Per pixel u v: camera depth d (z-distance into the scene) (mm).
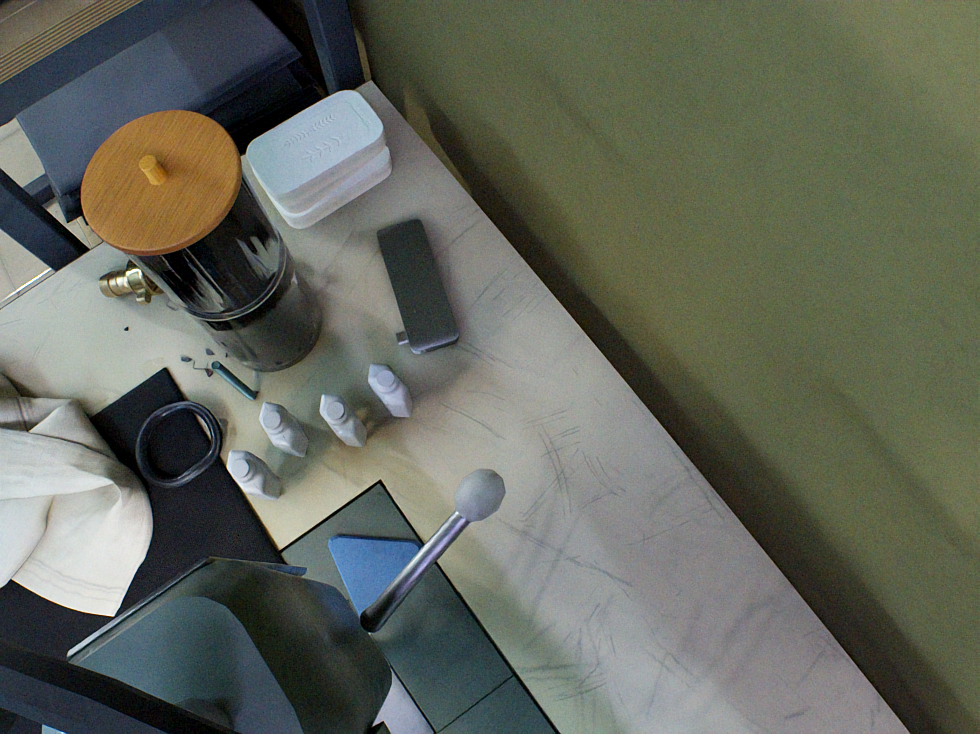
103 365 480
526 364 479
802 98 236
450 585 432
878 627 424
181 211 303
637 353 505
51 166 615
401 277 489
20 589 430
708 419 467
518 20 367
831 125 233
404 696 412
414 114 611
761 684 412
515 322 488
